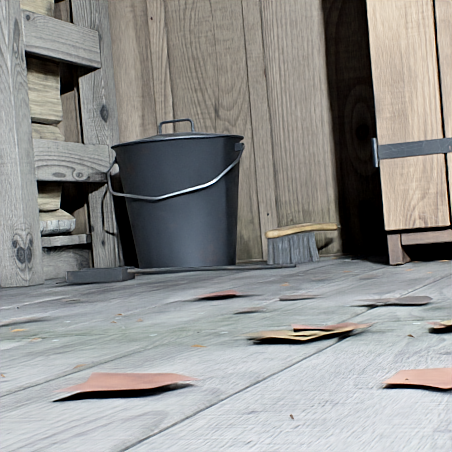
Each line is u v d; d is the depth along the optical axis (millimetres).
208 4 2379
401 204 1660
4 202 2051
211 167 2087
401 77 1655
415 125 1650
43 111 2290
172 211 2078
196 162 2072
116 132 2434
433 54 1638
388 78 1662
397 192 1661
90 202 2410
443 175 1637
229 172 2122
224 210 2114
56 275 2336
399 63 1656
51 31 2198
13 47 2058
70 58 2263
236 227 2167
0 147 2051
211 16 2378
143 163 2084
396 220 1663
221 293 1267
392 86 1660
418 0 1644
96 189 2404
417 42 1646
